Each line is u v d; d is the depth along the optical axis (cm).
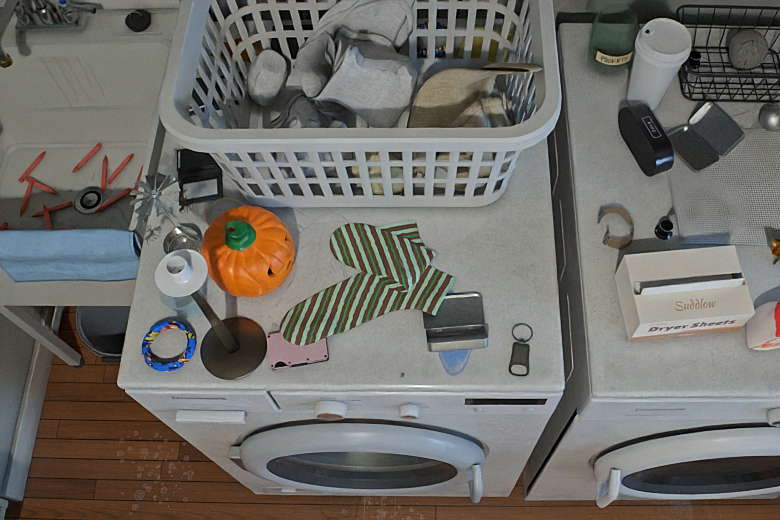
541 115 98.0
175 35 104.8
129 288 156.3
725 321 108.4
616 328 113.2
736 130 123.8
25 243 133.2
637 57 120.6
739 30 138.5
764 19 160.9
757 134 128.1
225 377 110.0
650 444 131.4
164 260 89.7
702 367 110.5
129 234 133.2
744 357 111.0
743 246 119.0
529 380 109.9
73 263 139.8
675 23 119.1
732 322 109.1
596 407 113.9
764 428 123.7
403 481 162.3
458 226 121.0
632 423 123.9
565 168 133.5
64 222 173.9
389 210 122.4
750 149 126.8
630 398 111.1
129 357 112.1
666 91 126.6
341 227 120.8
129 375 110.9
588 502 198.6
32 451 205.3
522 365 110.6
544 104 98.7
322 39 120.2
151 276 117.8
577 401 121.4
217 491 200.8
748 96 129.3
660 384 109.4
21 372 202.8
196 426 132.0
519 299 115.5
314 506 199.0
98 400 211.9
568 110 131.1
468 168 120.4
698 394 109.0
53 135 180.2
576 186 124.3
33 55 156.7
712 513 196.9
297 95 126.0
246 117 127.2
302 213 122.4
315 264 118.4
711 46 136.2
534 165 125.8
